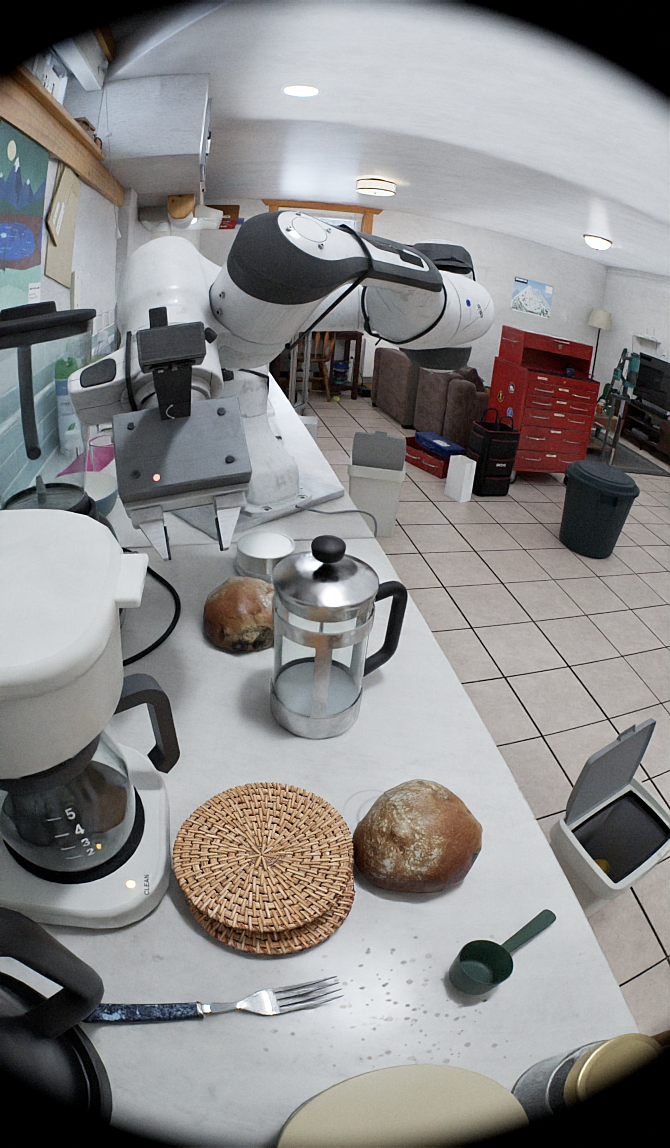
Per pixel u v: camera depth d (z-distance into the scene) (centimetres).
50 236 92.2
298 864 35.0
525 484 379.9
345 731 51.9
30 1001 23.1
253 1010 26.7
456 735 51.9
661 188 142.2
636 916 105.7
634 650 213.3
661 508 374.9
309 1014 27.2
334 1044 25.0
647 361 509.7
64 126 74.9
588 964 29.1
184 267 41.8
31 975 25.9
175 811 42.1
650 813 101.1
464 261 66.4
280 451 91.5
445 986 29.1
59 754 24.0
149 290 40.2
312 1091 21.5
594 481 264.6
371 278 44.9
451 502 336.3
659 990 82.3
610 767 99.4
